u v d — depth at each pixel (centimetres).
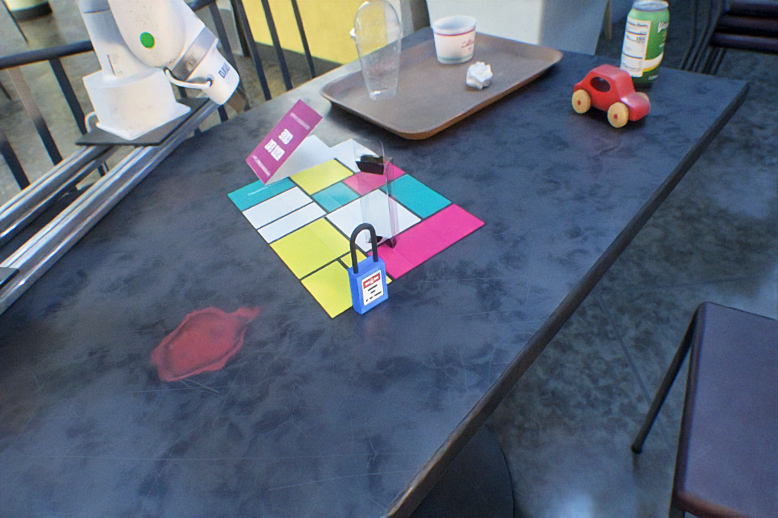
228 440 44.9
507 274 57.1
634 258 173.5
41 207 79.7
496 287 55.7
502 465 121.5
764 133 224.9
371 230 51.5
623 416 129.4
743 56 290.7
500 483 118.0
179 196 79.2
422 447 42.2
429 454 41.7
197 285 62.0
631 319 153.3
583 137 78.8
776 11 172.8
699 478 67.2
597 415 130.4
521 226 63.5
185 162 88.1
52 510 41.7
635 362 141.4
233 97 76.0
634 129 78.8
